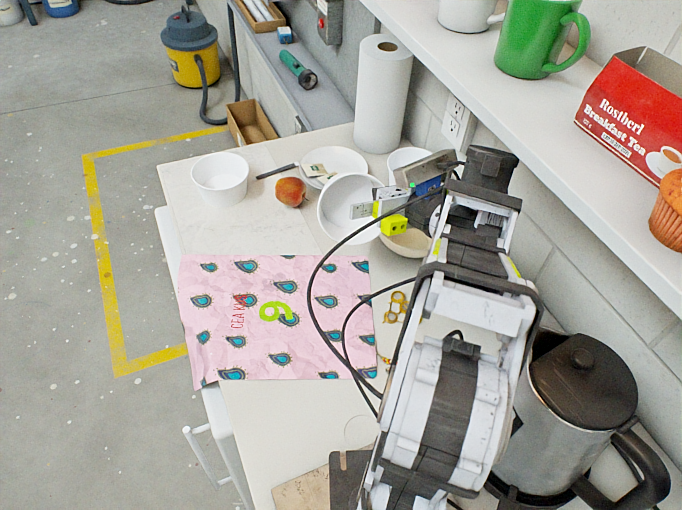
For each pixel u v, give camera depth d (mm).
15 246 2046
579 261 768
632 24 580
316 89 1446
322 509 631
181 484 1483
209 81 2858
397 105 1040
